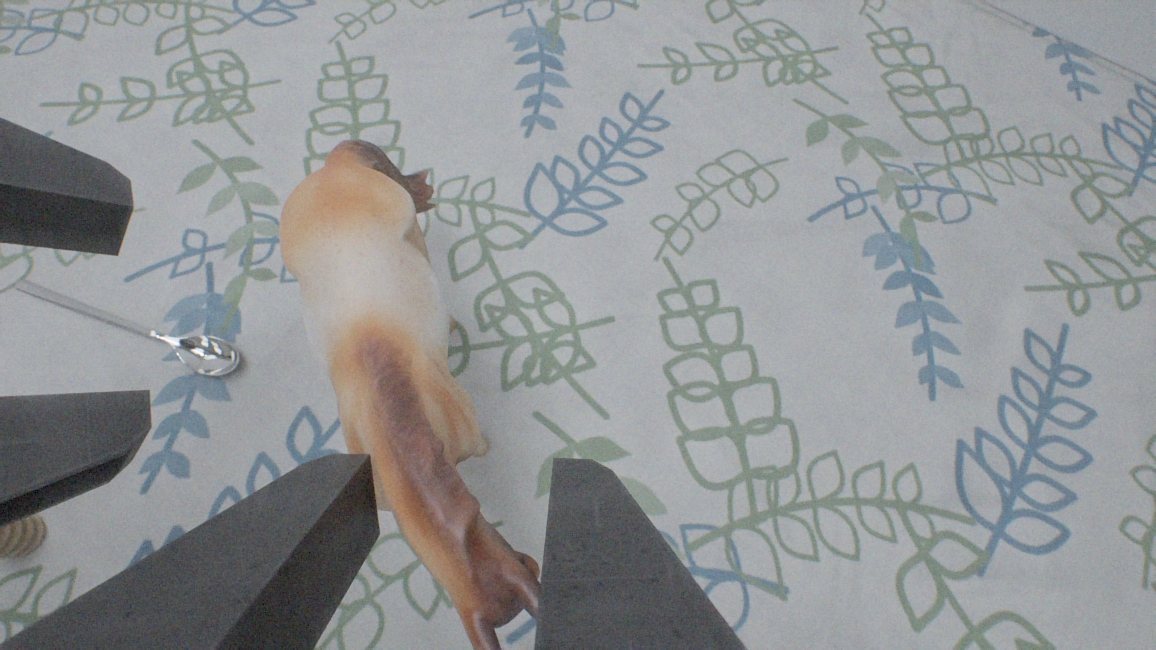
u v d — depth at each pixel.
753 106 0.361
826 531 0.251
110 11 0.378
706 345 0.288
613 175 0.333
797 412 0.274
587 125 0.349
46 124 0.334
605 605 0.080
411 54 0.370
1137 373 0.290
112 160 0.325
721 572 0.242
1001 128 0.361
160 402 0.265
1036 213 0.332
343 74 0.360
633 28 0.388
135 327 0.270
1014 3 0.403
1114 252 0.322
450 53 0.372
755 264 0.310
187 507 0.245
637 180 0.332
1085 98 0.376
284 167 0.327
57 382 0.267
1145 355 0.294
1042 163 0.349
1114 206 0.337
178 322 0.283
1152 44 0.371
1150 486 0.264
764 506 0.254
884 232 0.322
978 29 0.402
